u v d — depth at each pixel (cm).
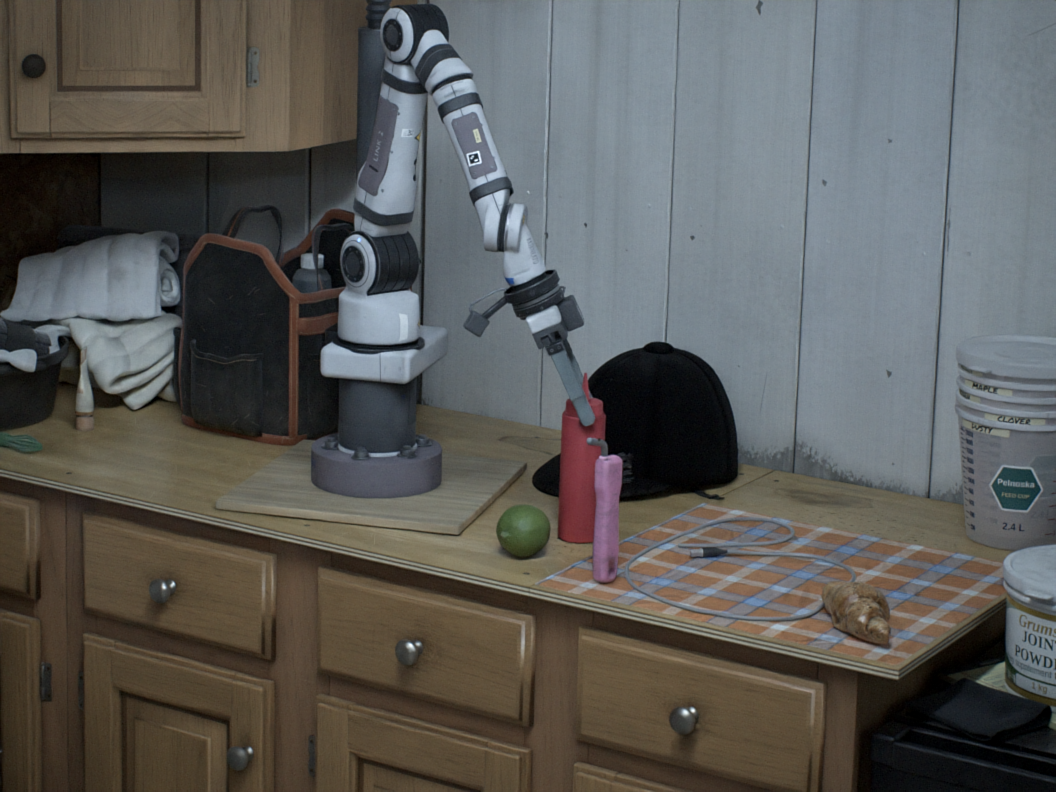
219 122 342.2
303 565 317.2
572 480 311.0
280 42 343.8
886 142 332.2
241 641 322.0
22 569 341.1
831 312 340.3
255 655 322.1
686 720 284.4
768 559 307.8
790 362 344.9
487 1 362.2
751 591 295.7
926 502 334.3
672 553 309.3
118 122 339.3
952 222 329.0
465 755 305.5
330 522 318.8
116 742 337.2
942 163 328.3
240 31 340.4
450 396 376.4
